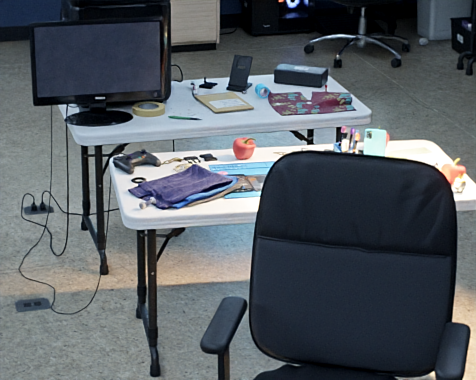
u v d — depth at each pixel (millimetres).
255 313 3479
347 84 7789
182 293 5059
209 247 5481
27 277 5181
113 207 5893
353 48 8582
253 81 5613
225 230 5656
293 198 3397
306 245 3408
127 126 5014
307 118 5138
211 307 4947
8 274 5206
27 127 6957
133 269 5264
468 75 8001
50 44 4913
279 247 3425
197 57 8327
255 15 8778
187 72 7996
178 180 4392
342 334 3417
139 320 4838
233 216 4211
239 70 5491
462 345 3195
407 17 9418
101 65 4984
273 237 3433
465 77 7960
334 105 5277
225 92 5413
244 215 4216
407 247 3344
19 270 5234
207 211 4203
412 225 3332
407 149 4788
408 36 8899
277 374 3422
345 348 3426
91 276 5196
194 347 4643
